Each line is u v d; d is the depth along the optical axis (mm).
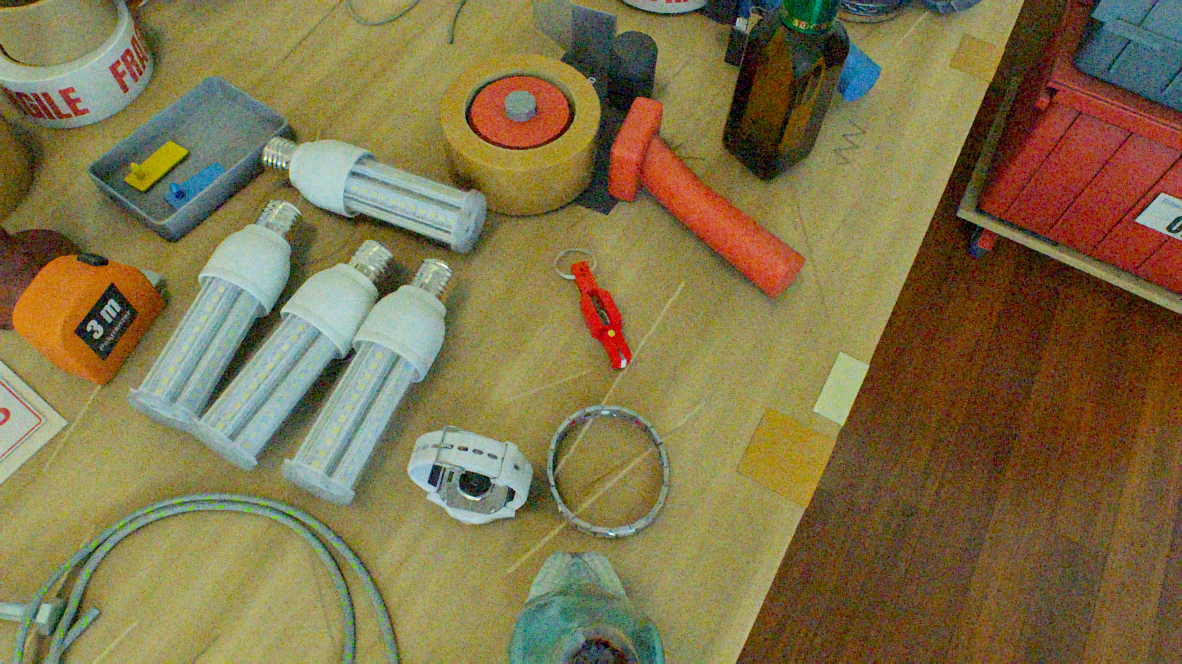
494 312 526
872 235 567
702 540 455
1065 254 1368
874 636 1156
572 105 563
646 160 543
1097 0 1173
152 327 513
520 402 494
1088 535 1238
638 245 556
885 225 571
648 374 507
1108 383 1375
